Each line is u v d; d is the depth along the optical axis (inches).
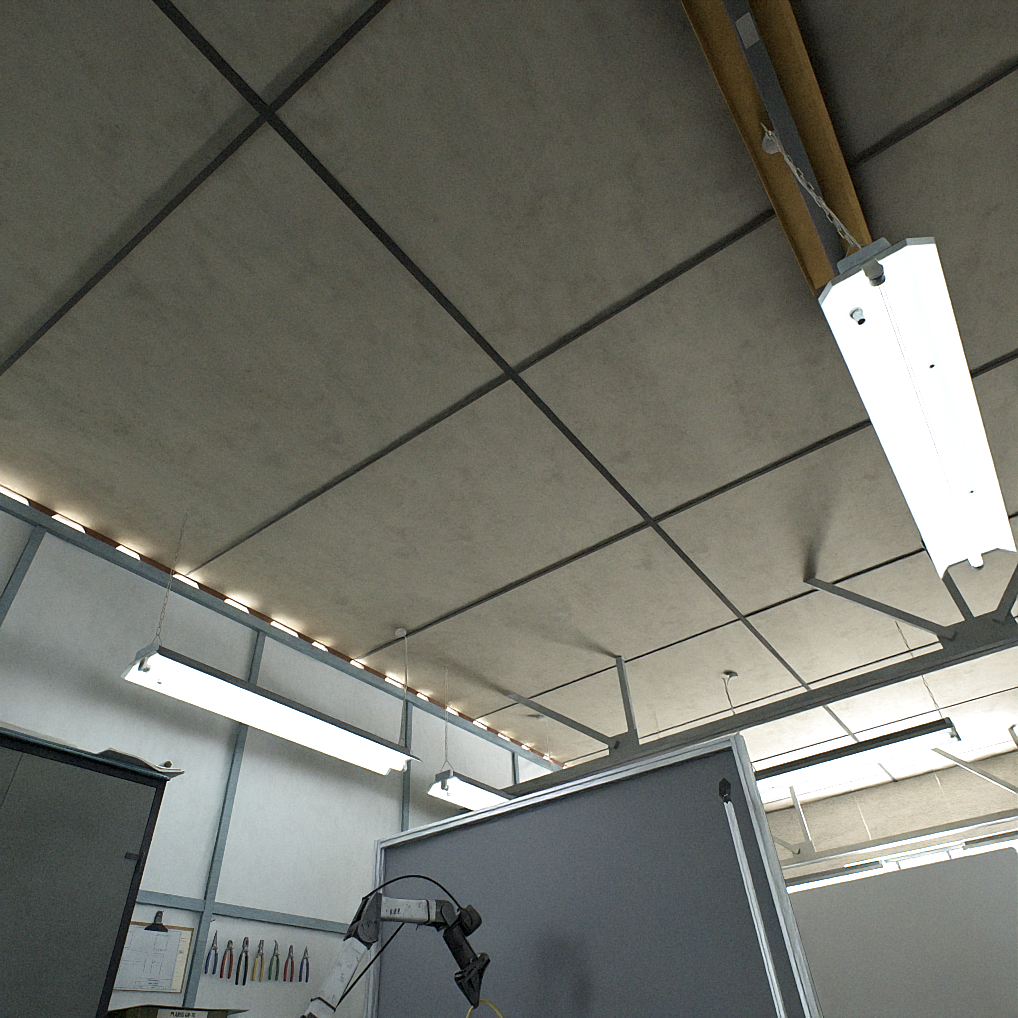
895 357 72.33
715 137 85.33
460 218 90.92
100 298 96.23
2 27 72.60
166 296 96.63
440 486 129.22
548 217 91.58
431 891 117.52
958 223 96.05
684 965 90.79
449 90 79.55
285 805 141.58
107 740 118.55
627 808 105.85
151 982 108.24
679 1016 88.19
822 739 235.13
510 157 85.53
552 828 111.06
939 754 243.93
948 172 90.56
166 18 72.87
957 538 99.73
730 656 186.34
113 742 119.22
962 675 204.33
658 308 103.18
